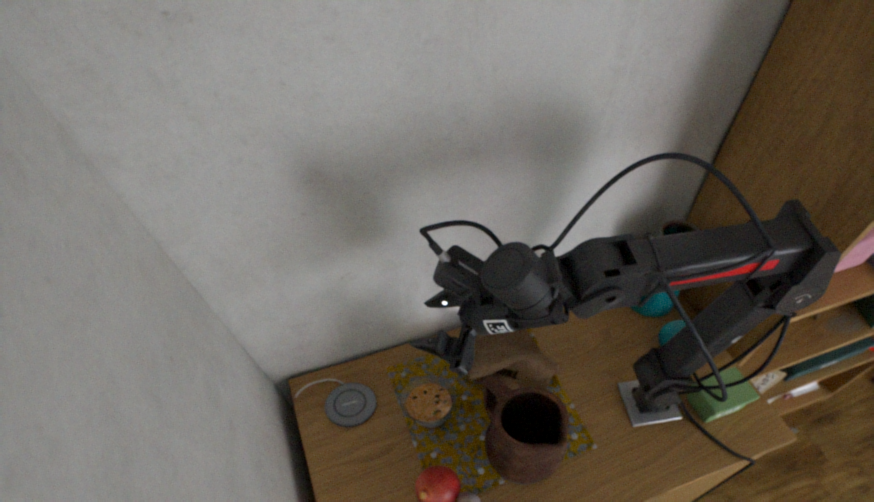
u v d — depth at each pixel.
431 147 0.637
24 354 0.311
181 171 0.544
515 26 0.548
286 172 0.591
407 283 0.842
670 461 0.852
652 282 0.528
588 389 0.927
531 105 0.640
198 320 0.651
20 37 0.405
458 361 0.580
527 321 0.547
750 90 0.748
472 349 0.605
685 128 0.780
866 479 1.653
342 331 0.885
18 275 0.332
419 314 0.928
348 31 0.491
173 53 0.452
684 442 0.872
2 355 0.293
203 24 0.443
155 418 0.447
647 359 0.797
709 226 0.926
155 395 0.462
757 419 0.898
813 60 0.645
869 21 0.571
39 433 0.300
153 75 0.461
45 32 0.408
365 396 0.900
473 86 0.588
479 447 0.860
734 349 0.976
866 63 0.589
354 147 0.597
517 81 0.604
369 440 0.866
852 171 0.646
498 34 0.548
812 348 1.184
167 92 0.476
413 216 0.722
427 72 0.554
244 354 0.811
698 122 0.779
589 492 0.821
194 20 0.438
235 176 0.571
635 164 0.494
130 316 0.468
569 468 0.843
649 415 0.890
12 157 0.372
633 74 0.659
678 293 0.978
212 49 0.461
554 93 0.638
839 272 0.941
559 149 0.719
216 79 0.482
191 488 0.467
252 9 0.447
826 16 0.613
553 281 0.504
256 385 0.817
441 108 0.597
